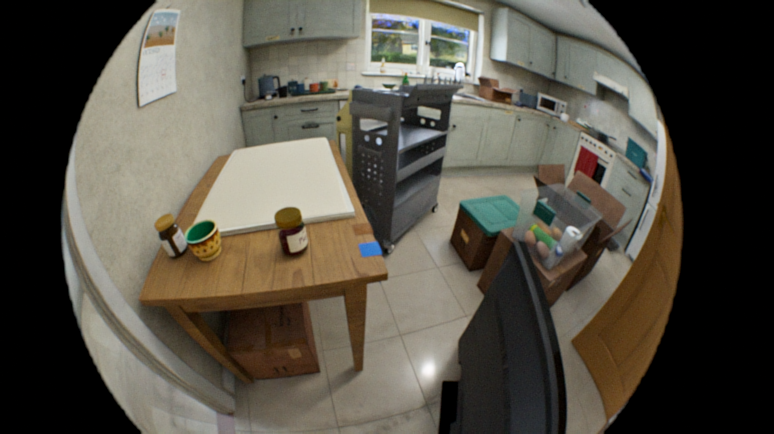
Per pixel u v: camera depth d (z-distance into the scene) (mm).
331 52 2097
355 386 970
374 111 1138
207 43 873
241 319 870
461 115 2249
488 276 1334
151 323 473
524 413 354
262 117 1823
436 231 1909
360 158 1428
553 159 2648
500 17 1929
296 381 966
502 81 2663
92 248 251
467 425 588
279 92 1828
